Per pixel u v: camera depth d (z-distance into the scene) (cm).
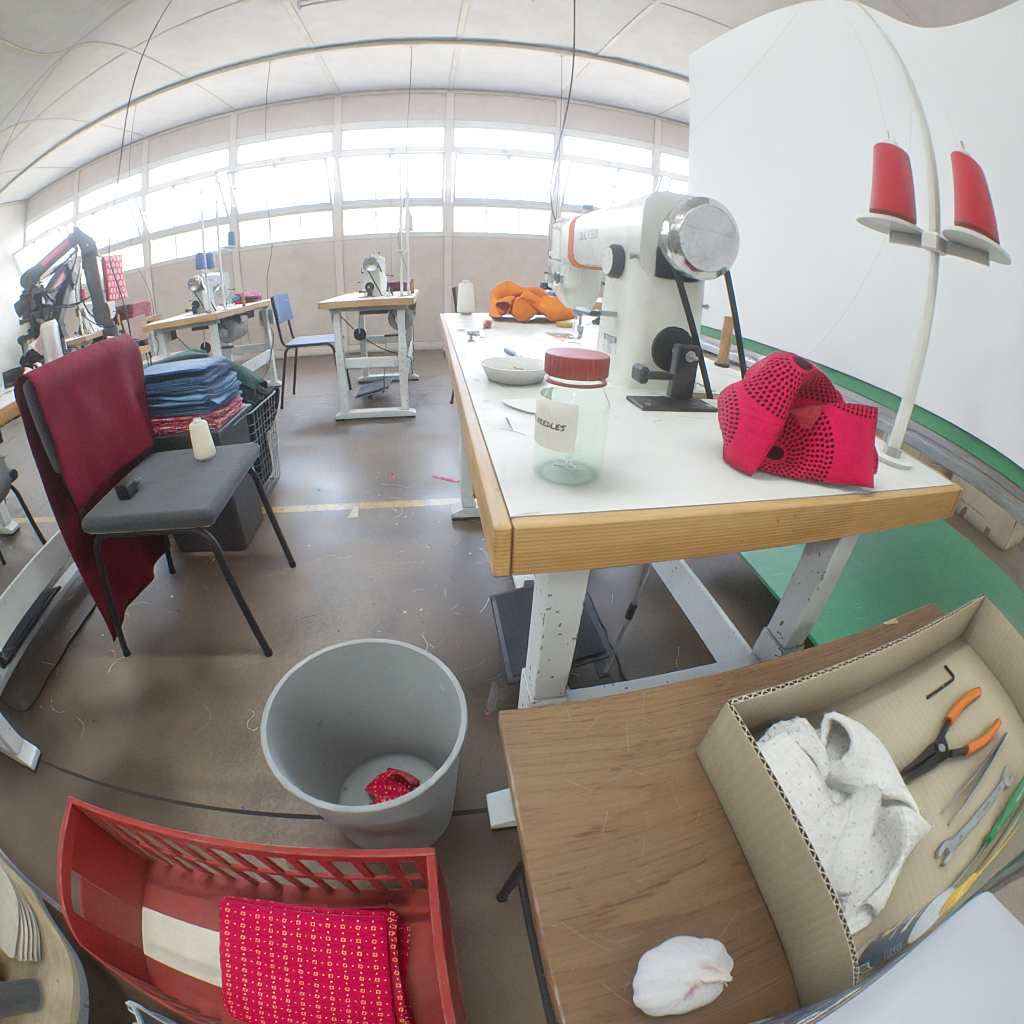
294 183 362.9
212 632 108.4
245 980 30.2
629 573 139.8
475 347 80.7
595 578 137.5
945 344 42.7
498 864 62.9
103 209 309.4
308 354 468.4
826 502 29.9
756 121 71.2
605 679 102.1
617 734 26.9
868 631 33.4
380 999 33.8
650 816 21.5
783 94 58.8
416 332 477.6
